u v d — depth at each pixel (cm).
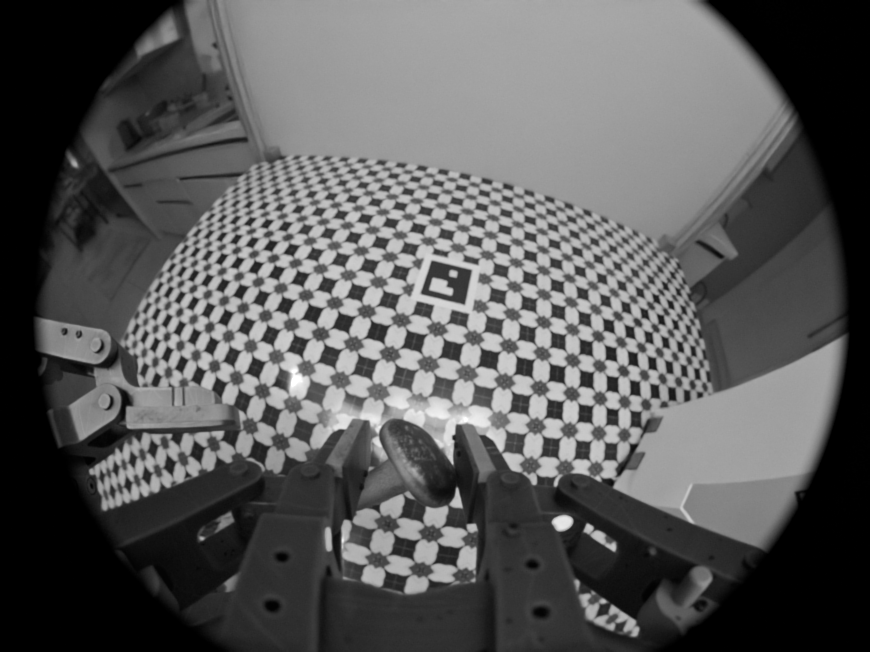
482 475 6.1
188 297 33.3
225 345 30.5
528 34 25.3
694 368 35.8
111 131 52.7
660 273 47.5
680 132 28.9
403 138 49.8
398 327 35.0
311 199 47.0
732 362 113.6
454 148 49.9
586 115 35.3
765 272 90.6
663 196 42.7
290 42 28.6
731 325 120.9
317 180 50.6
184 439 22.4
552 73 30.5
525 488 5.1
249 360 30.0
